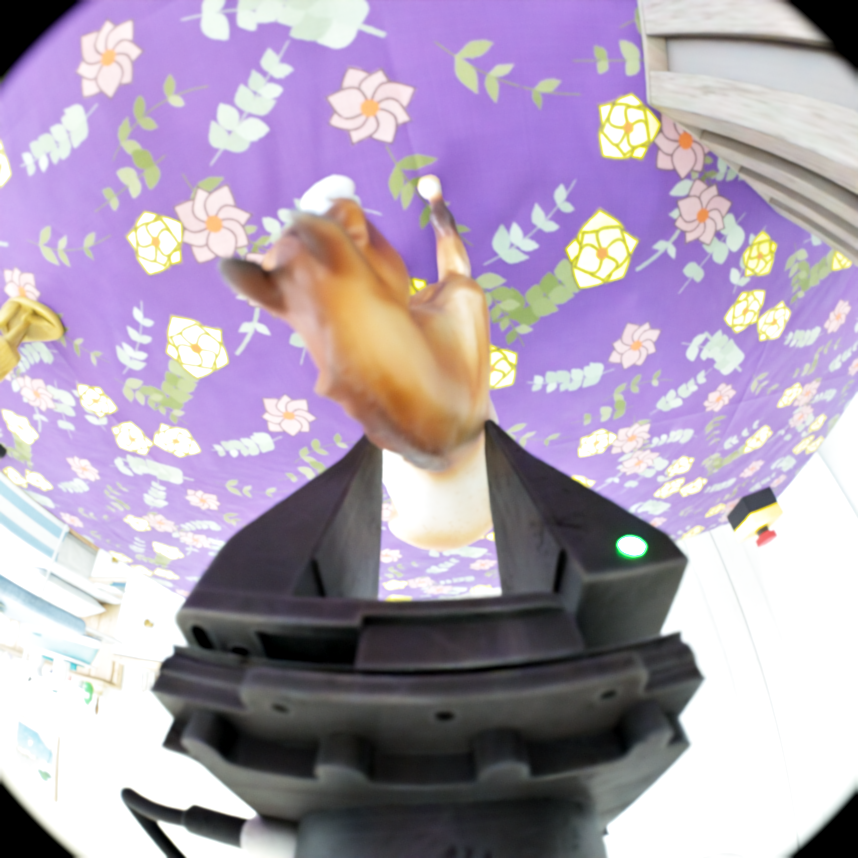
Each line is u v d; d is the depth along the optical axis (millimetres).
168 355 219
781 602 583
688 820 367
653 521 489
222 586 52
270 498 350
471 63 122
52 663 1221
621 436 331
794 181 95
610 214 181
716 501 480
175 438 277
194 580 508
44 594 1089
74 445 267
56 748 913
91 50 75
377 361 61
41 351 191
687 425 331
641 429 327
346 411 66
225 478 322
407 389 67
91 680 1104
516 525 88
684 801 397
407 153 154
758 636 553
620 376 275
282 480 330
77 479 304
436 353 82
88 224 143
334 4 95
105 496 330
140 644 923
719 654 567
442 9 101
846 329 245
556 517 69
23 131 88
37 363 197
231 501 350
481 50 117
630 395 291
